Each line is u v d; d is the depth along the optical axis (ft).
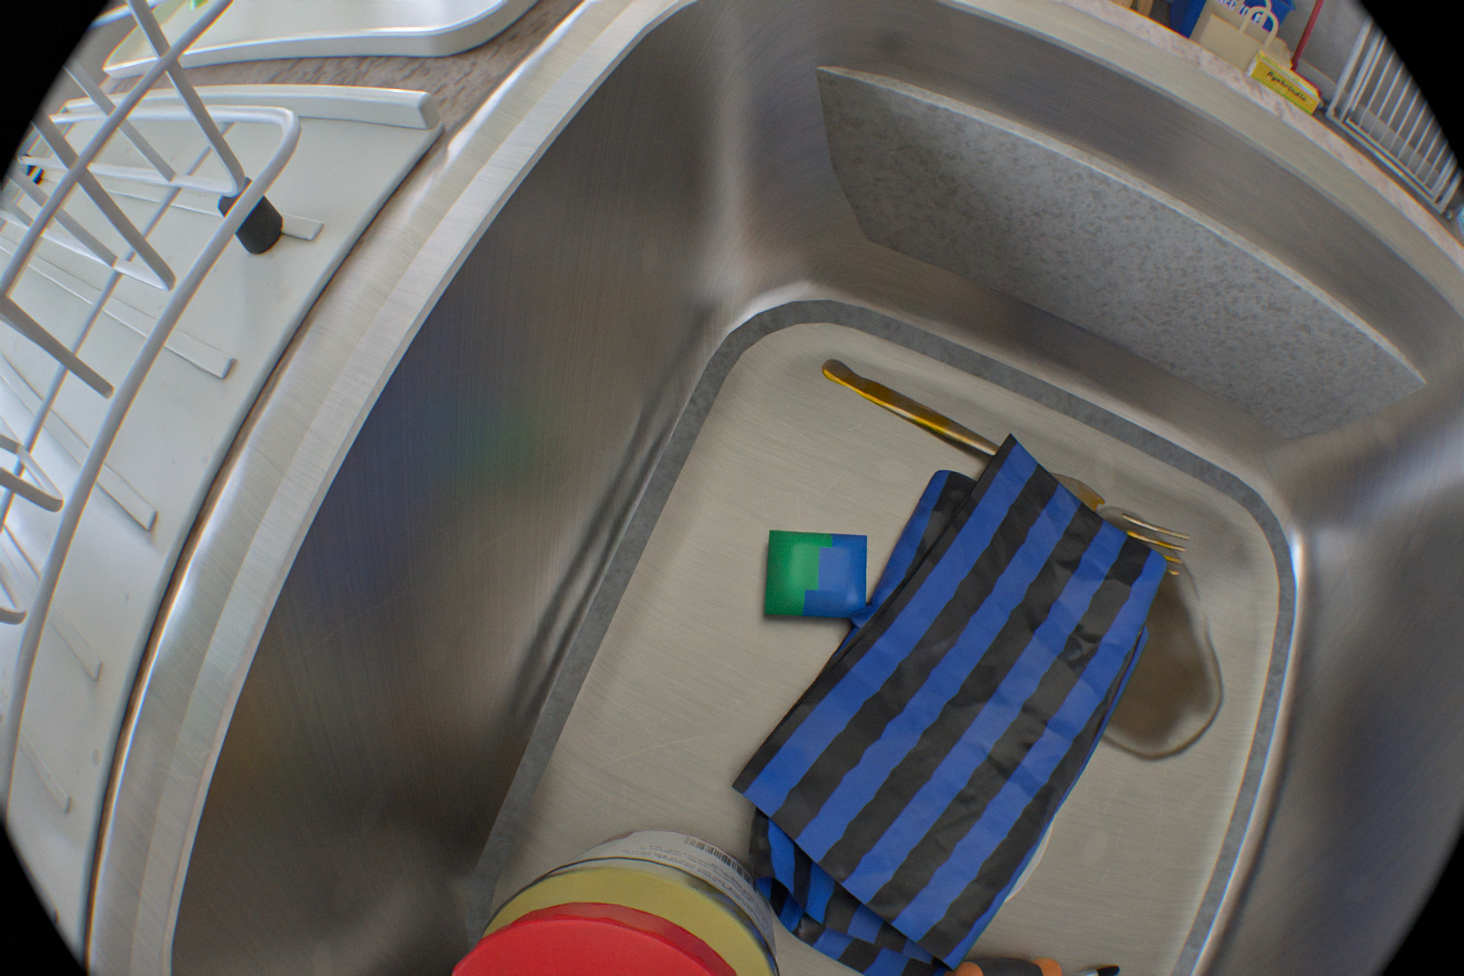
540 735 0.932
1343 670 0.778
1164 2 5.400
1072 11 0.614
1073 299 0.924
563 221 0.622
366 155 0.551
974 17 0.622
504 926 0.486
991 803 0.876
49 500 0.340
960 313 1.065
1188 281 0.774
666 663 0.990
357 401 0.468
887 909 0.821
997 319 1.042
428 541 0.602
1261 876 0.757
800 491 1.068
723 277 1.039
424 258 0.507
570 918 0.449
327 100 0.542
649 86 0.655
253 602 0.422
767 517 1.056
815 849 0.844
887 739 0.930
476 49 0.615
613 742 0.955
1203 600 0.994
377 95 0.527
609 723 0.963
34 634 0.334
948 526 0.977
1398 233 0.534
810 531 1.050
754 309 1.118
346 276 0.501
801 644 1.001
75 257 0.559
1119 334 0.936
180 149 0.597
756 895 0.754
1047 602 0.970
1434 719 0.530
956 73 0.701
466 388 0.582
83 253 0.456
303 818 0.508
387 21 0.631
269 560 0.431
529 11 0.635
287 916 0.497
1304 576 0.945
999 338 1.065
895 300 1.095
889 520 1.053
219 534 0.433
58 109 2.073
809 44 0.724
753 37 0.702
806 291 1.120
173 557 0.435
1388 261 0.550
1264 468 0.982
